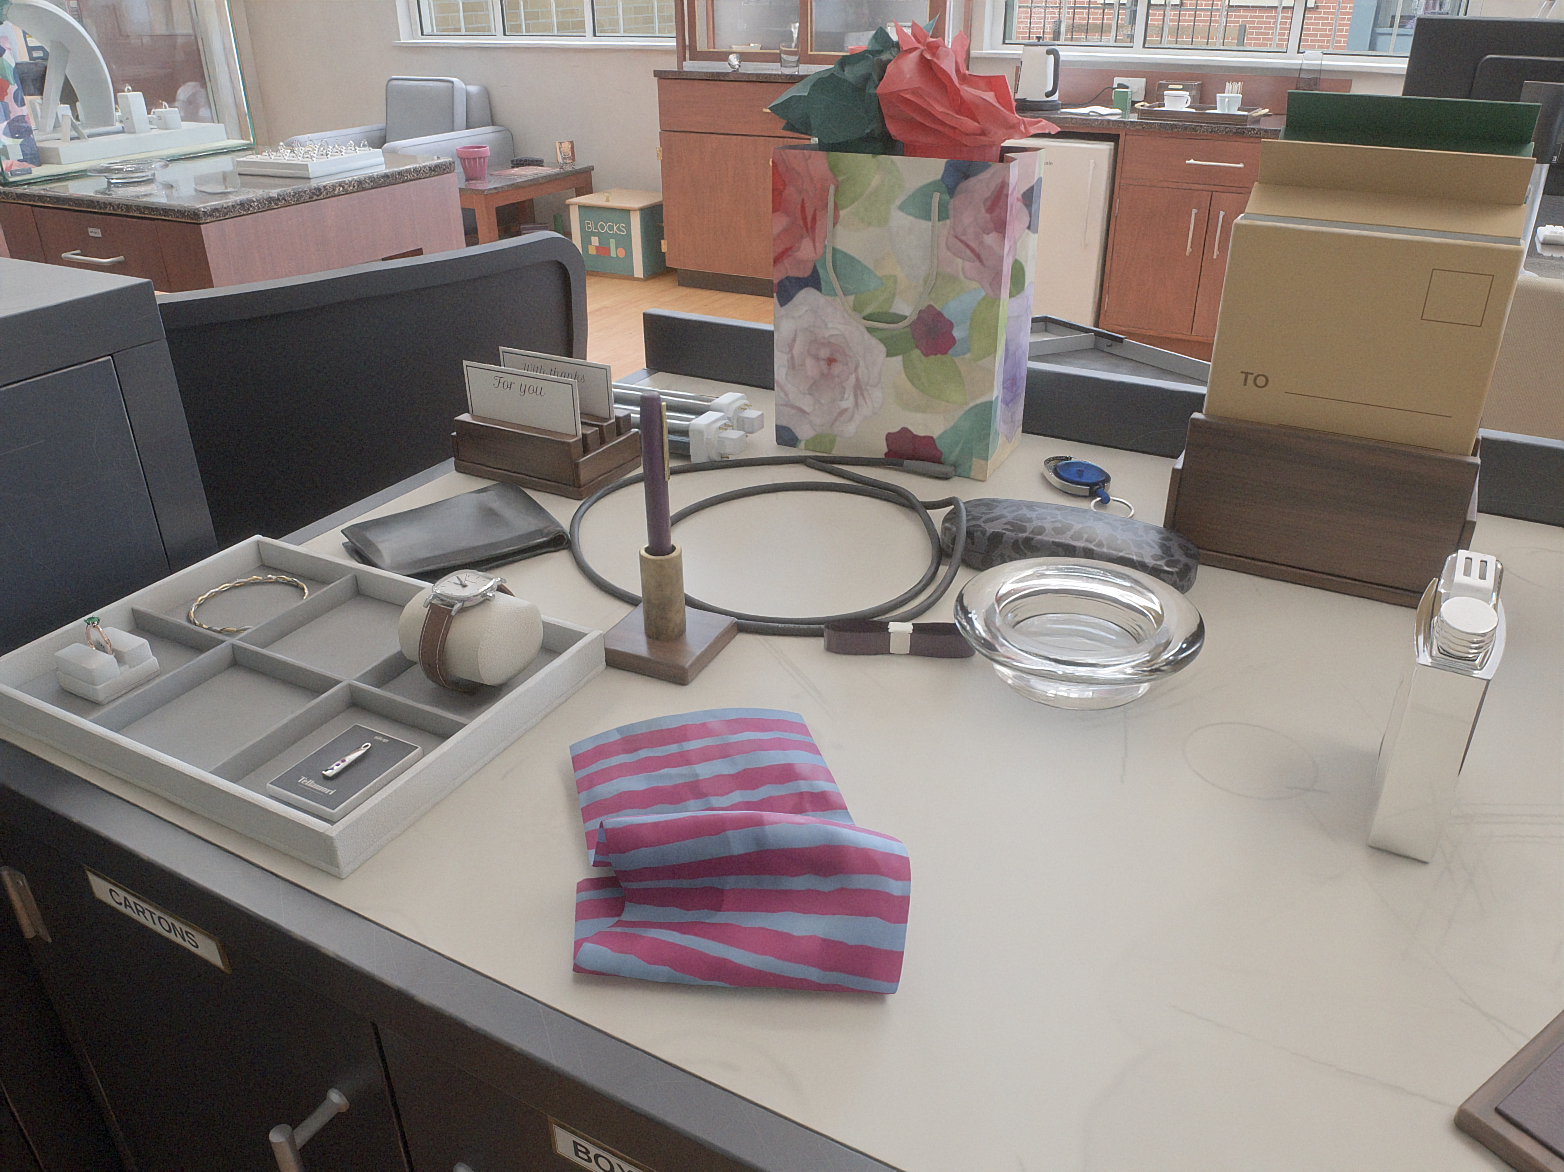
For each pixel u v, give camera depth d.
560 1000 0.429
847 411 0.888
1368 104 0.706
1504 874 0.483
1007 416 0.885
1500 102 0.670
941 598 0.703
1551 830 0.507
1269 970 0.438
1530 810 0.520
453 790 0.540
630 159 5.475
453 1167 0.515
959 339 0.823
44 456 0.653
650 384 1.072
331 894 0.480
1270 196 0.683
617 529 0.794
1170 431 0.894
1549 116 1.945
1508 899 0.470
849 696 0.609
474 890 0.482
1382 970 0.437
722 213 4.865
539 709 0.587
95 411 0.674
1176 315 4.089
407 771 0.514
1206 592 0.707
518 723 0.573
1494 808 0.521
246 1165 0.650
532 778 0.549
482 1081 0.467
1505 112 0.674
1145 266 4.071
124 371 0.685
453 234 2.360
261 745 0.546
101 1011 0.663
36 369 0.639
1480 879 0.480
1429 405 0.652
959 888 0.481
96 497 0.686
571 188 5.360
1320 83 3.960
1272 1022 0.416
